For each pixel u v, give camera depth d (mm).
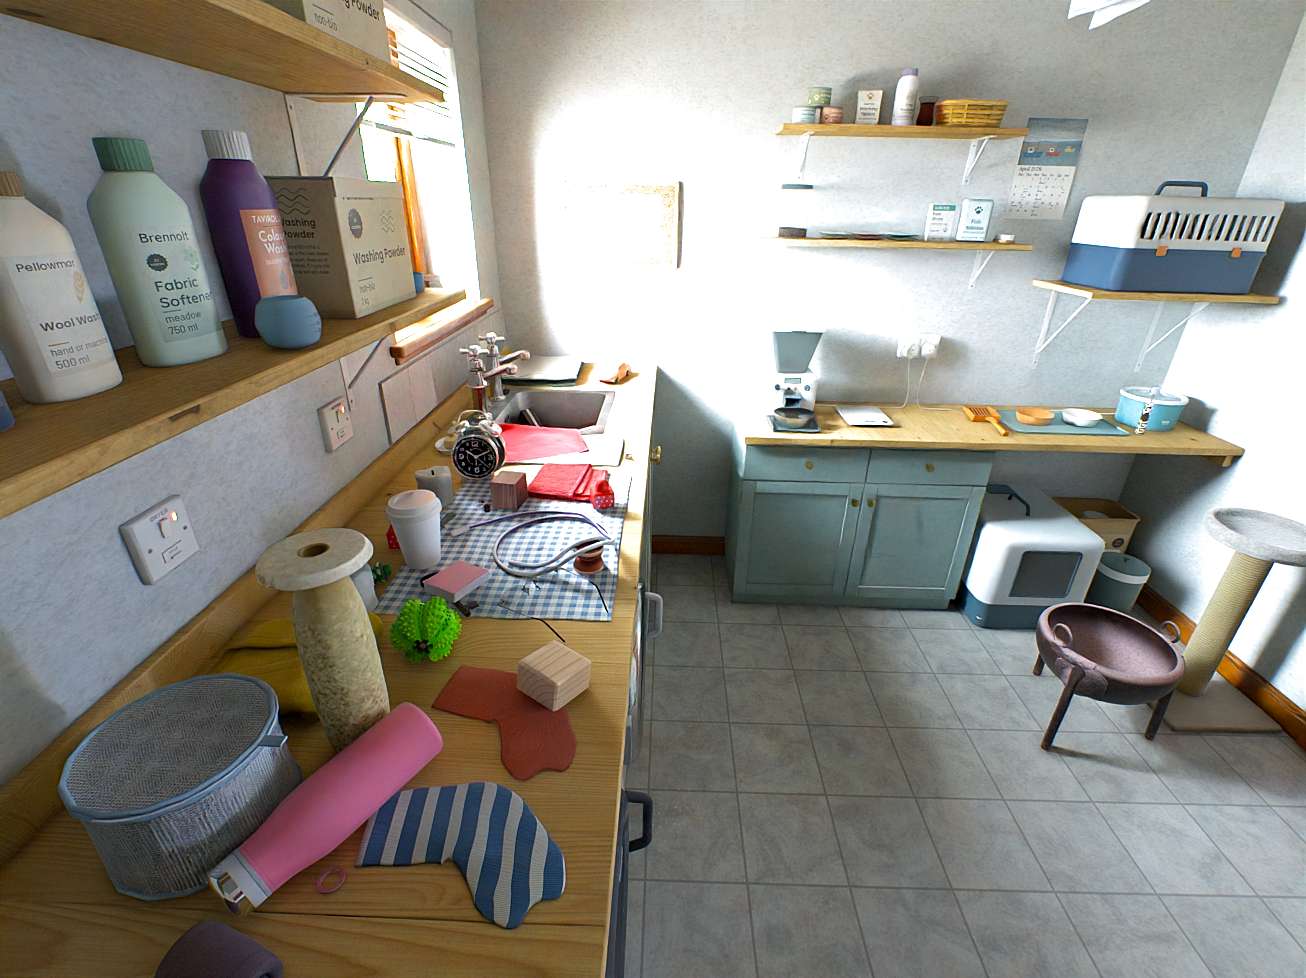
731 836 1555
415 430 1525
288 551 596
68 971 498
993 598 2249
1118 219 1926
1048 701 1999
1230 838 1564
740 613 2407
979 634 2310
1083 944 1333
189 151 808
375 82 903
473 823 623
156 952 513
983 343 2369
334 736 659
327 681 622
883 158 2100
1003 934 1350
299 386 1069
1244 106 2003
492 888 565
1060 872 1480
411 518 991
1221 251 1888
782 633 2299
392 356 1415
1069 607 1960
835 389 2464
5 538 592
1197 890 1442
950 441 2078
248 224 721
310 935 528
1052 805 1648
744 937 1339
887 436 2112
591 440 1626
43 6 549
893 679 2083
